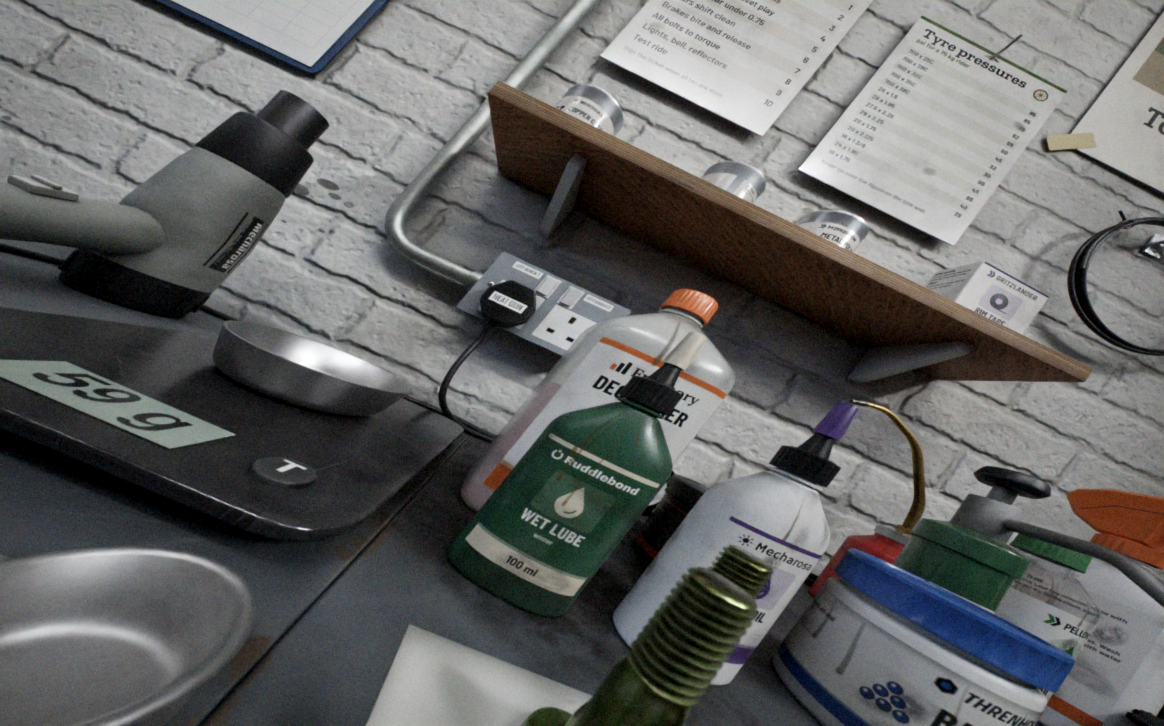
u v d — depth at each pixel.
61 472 0.100
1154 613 0.260
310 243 0.416
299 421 0.165
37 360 0.119
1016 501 0.455
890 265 0.459
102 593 0.067
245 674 0.073
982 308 0.383
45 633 0.063
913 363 0.385
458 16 0.437
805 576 0.142
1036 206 0.475
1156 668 0.251
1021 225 0.473
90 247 0.237
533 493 0.136
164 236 0.264
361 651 0.088
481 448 0.329
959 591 0.201
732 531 0.138
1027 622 0.226
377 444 0.180
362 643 0.090
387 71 0.429
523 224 0.432
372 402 0.194
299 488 0.114
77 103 0.408
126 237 0.244
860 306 0.374
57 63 0.408
